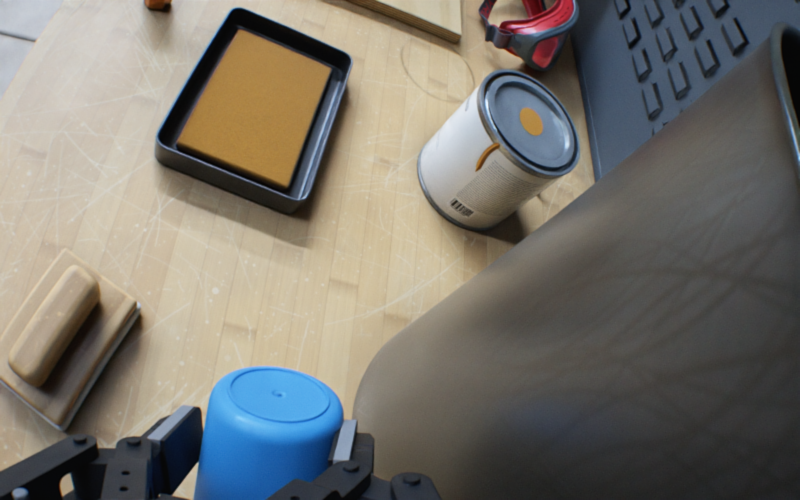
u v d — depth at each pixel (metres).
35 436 0.234
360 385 0.327
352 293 0.359
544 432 0.126
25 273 0.265
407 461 0.220
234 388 0.181
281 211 0.356
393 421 0.243
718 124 0.108
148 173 0.326
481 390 0.165
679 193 0.109
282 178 0.356
